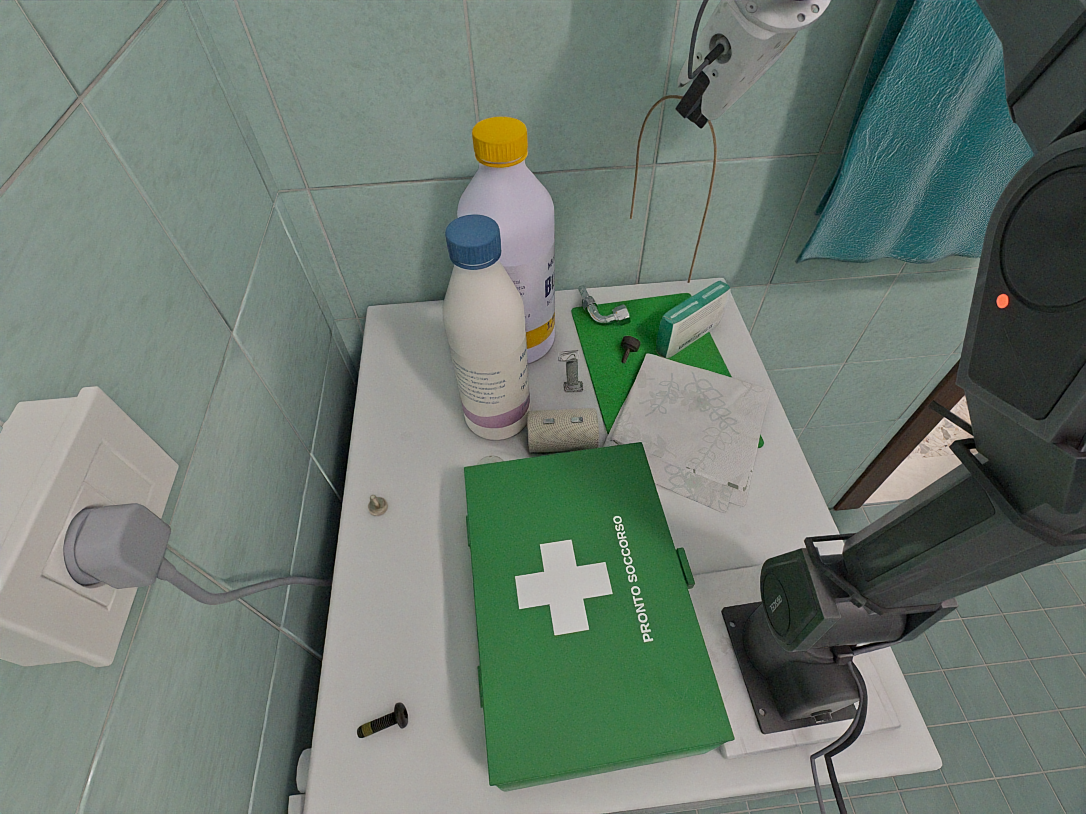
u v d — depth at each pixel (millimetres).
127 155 384
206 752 411
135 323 376
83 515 266
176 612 391
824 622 331
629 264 782
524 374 574
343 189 651
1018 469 204
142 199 395
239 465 497
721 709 396
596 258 768
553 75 577
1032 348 179
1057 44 181
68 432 267
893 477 1565
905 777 1146
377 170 637
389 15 521
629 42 560
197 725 403
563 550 469
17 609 228
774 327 917
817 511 575
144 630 358
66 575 254
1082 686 1243
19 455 263
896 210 637
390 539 563
